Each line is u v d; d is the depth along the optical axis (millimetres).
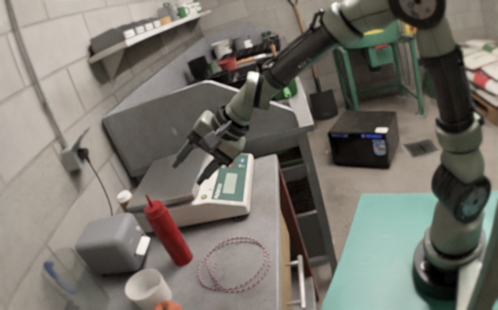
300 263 774
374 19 354
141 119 1153
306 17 2995
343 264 667
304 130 1142
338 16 379
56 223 816
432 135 2381
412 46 2412
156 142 1196
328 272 1613
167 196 855
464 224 428
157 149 1210
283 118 1125
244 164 1015
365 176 2240
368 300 560
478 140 365
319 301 1464
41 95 845
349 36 388
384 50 2455
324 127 3120
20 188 706
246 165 1012
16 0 741
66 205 884
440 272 498
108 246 719
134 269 757
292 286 1350
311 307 1215
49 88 905
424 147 2285
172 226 721
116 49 1125
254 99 531
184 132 1170
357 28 380
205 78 1838
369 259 652
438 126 409
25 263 645
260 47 2581
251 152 1212
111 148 1220
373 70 2809
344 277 634
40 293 657
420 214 707
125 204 959
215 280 689
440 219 484
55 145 895
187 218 871
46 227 770
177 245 733
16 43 752
